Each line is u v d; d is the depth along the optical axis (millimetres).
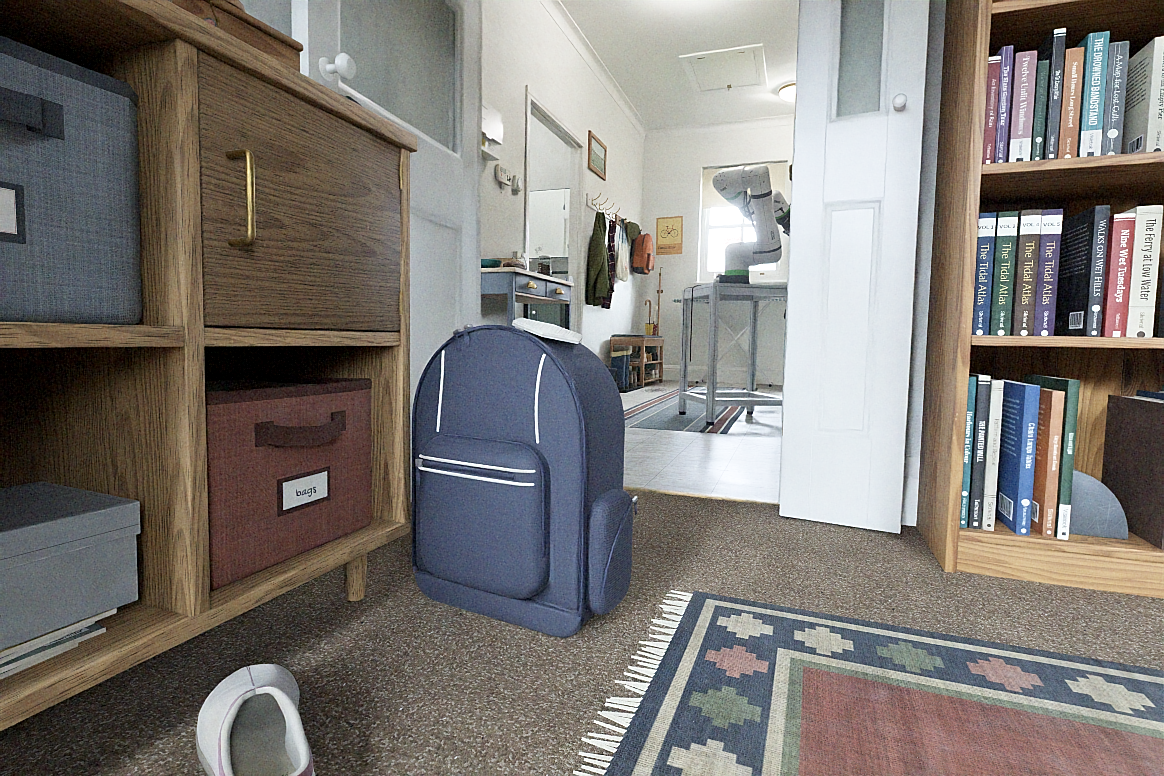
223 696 612
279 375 1056
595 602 844
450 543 869
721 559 1191
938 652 835
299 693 678
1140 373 1254
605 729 665
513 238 3696
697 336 6491
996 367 1343
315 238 800
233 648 821
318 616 918
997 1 1118
